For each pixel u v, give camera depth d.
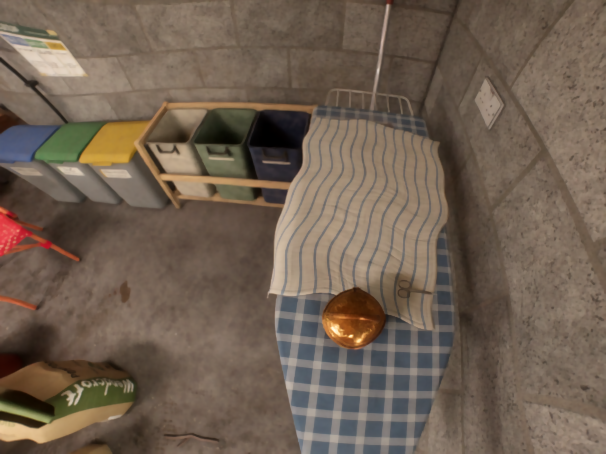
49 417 0.712
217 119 1.405
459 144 0.837
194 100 1.366
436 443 0.661
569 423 0.324
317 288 0.562
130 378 1.152
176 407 1.117
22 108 1.451
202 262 1.519
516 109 0.527
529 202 0.483
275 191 1.495
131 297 1.394
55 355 1.196
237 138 1.523
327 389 0.463
